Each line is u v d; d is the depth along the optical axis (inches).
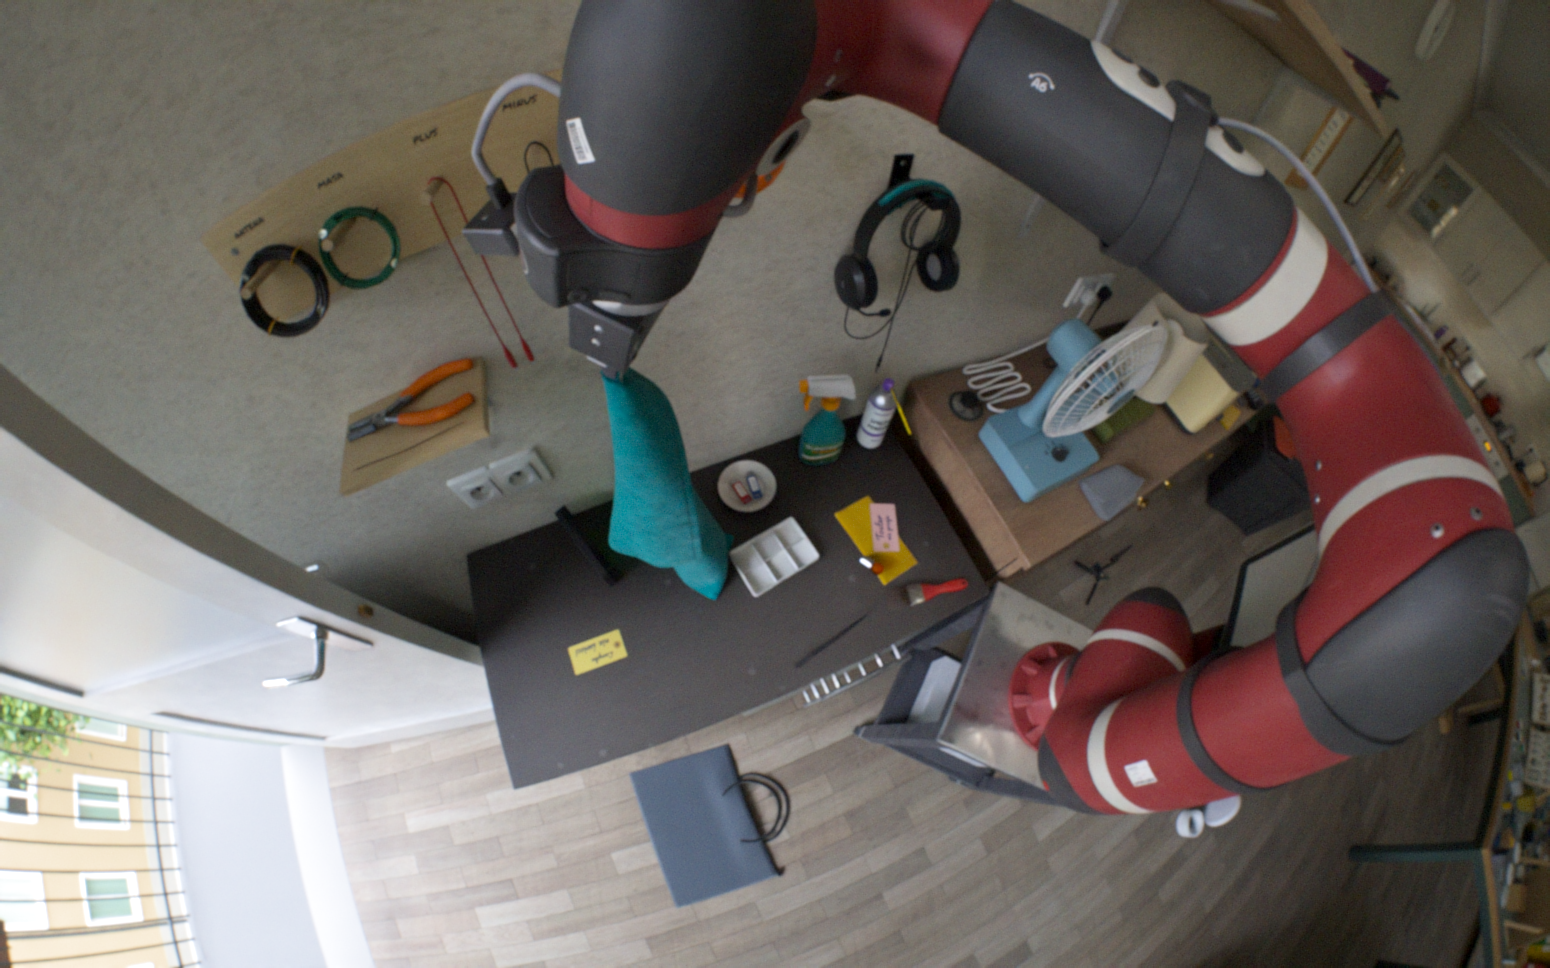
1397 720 3.22
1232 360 32.09
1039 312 36.05
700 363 26.57
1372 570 3.92
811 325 27.49
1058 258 30.26
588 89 4.83
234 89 5.92
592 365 23.26
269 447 16.46
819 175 18.76
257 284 9.41
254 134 7.36
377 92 8.88
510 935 38.08
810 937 40.37
